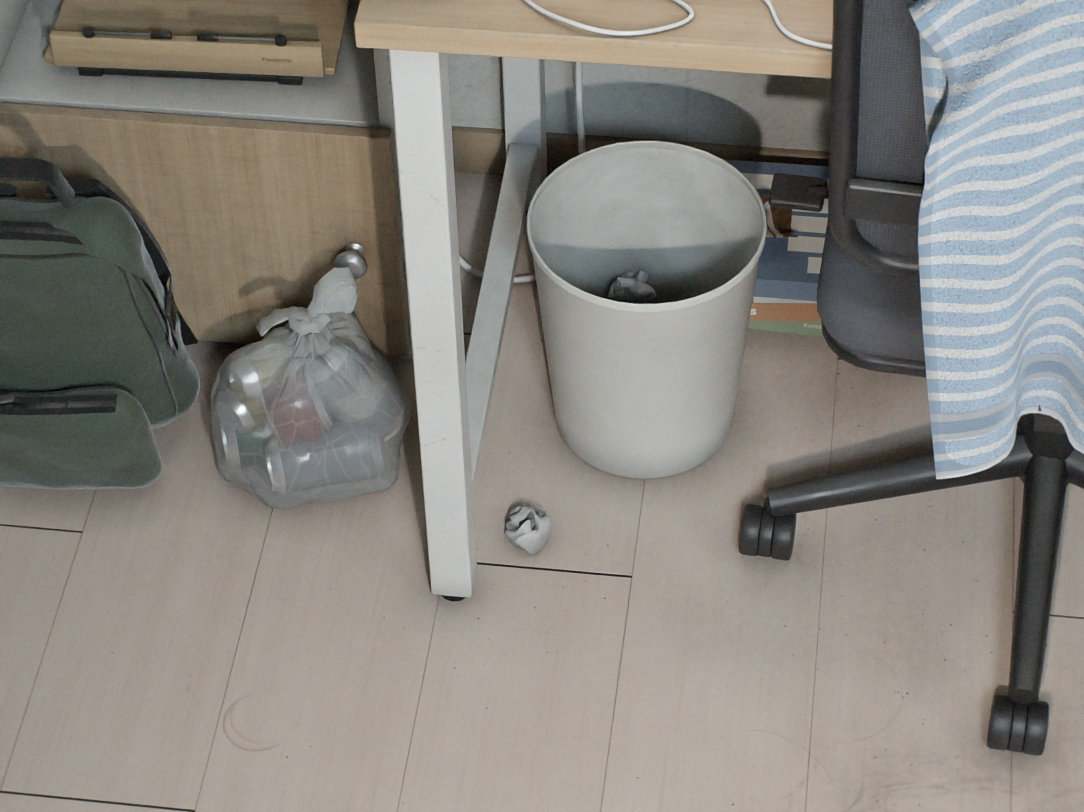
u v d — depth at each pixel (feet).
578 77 9.153
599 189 8.696
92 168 8.681
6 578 8.609
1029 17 5.925
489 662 8.318
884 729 8.098
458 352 7.664
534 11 6.694
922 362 7.279
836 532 8.633
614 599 8.473
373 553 8.633
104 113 8.534
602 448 8.731
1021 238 6.366
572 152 9.717
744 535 8.469
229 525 8.732
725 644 8.337
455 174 9.859
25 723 8.213
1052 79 6.057
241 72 8.555
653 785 7.985
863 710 8.149
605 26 6.645
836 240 6.872
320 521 8.732
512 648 8.352
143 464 8.670
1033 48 5.968
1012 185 6.249
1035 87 6.071
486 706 8.203
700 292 8.940
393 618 8.448
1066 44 5.991
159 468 8.764
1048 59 6.012
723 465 8.844
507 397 9.084
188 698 8.259
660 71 9.426
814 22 6.630
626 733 8.118
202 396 9.131
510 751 8.086
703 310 8.195
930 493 8.734
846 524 8.655
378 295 8.928
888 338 7.197
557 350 8.530
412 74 6.891
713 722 8.136
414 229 7.294
